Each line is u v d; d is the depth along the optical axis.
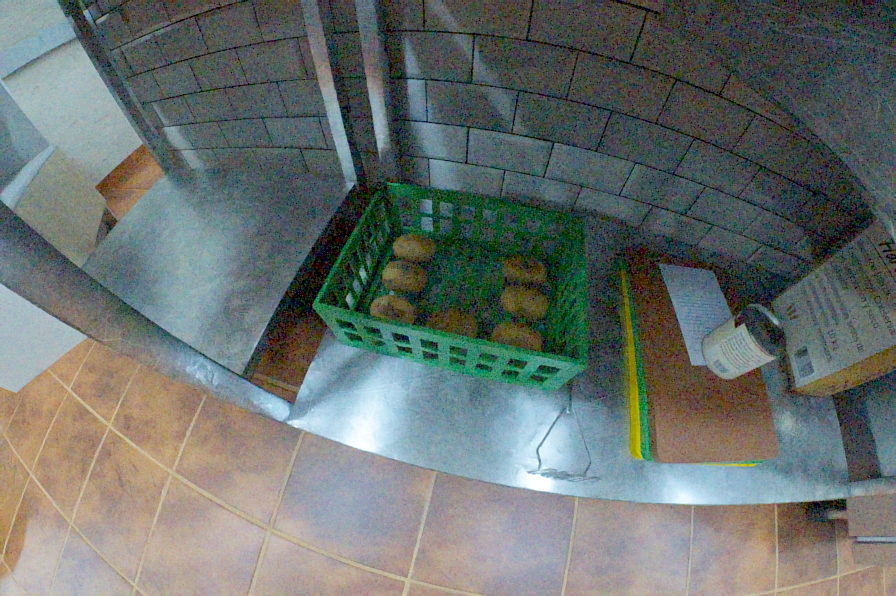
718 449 0.377
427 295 0.580
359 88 0.590
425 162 0.741
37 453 0.477
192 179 0.796
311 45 0.451
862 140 0.072
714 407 0.415
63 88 0.743
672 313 0.513
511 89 0.539
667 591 0.449
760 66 0.135
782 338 0.359
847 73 0.072
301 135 0.724
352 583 0.475
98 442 0.546
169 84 0.591
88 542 0.399
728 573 0.448
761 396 0.420
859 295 0.339
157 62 0.528
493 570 0.501
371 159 0.763
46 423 0.533
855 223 0.455
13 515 0.353
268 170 0.798
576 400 0.486
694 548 0.494
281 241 0.640
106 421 0.583
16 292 0.090
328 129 0.698
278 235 0.650
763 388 0.428
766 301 0.613
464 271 0.617
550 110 0.553
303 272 0.619
